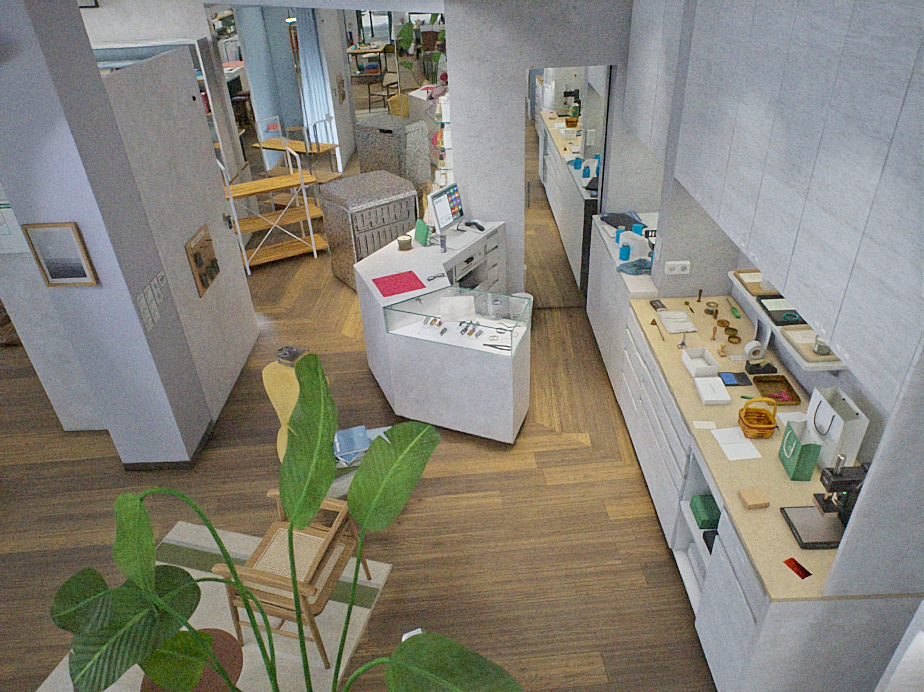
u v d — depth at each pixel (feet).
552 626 10.593
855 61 6.415
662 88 12.674
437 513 12.787
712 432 9.915
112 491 13.722
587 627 10.549
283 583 9.221
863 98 6.311
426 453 6.968
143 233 12.509
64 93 10.217
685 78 11.339
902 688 6.669
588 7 14.657
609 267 15.455
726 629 8.903
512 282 18.360
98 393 13.119
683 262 13.078
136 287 12.164
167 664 7.239
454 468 13.849
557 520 12.497
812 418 9.284
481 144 16.282
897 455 6.290
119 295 11.929
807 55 7.302
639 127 14.441
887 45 5.922
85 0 21.156
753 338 11.882
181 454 14.008
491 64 15.284
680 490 10.697
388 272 15.004
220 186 16.505
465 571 11.588
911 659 6.395
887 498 6.602
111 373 12.859
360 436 12.420
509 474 13.620
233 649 8.854
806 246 7.496
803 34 7.368
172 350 13.508
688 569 11.066
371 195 19.621
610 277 15.390
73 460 14.624
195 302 14.727
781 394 10.636
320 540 10.850
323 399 5.462
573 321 18.843
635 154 16.444
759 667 8.188
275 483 13.706
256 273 22.594
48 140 10.420
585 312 19.256
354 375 16.996
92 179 10.882
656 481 12.121
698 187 10.924
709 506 10.343
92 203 10.987
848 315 6.715
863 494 6.583
